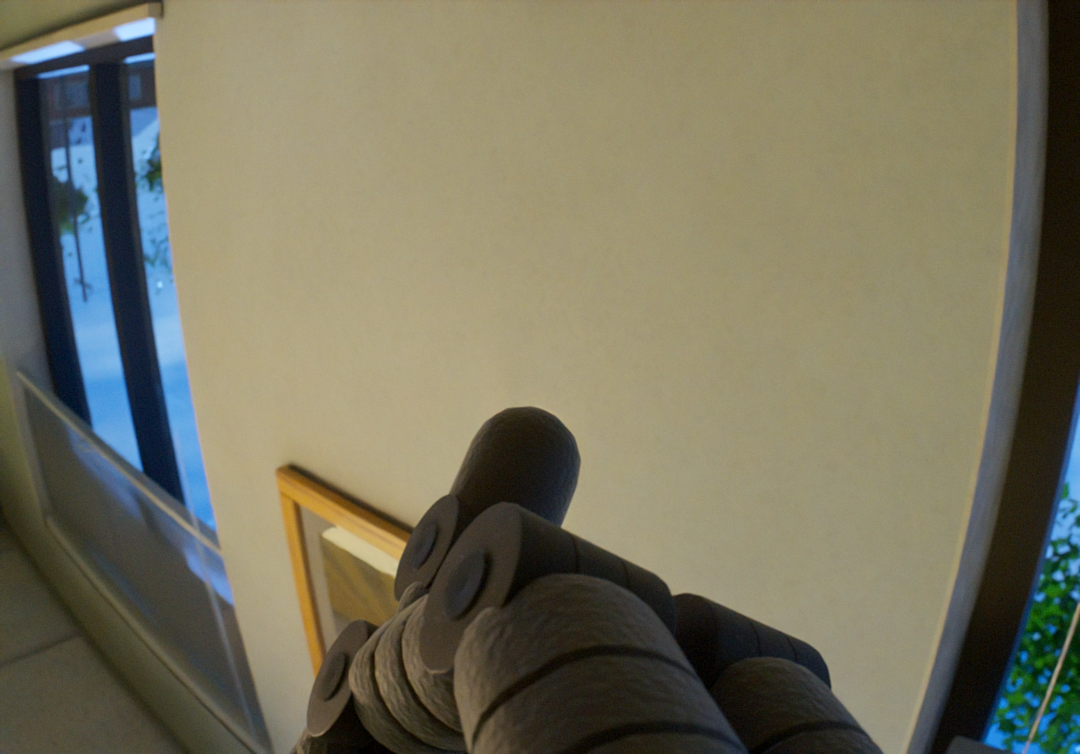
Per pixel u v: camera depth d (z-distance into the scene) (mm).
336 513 829
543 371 623
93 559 1802
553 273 598
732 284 506
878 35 414
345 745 116
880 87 420
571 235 580
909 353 438
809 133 453
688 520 562
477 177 627
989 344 406
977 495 435
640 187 536
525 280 616
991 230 395
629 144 534
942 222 412
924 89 404
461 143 631
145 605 1566
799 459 497
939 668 483
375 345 752
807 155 457
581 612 84
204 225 929
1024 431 512
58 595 2146
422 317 701
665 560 582
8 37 1400
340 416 815
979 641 552
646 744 63
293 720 1107
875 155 430
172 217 985
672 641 87
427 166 660
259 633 1096
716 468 539
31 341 1938
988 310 403
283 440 905
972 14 377
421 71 644
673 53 499
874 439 461
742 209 491
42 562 2186
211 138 882
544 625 83
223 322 943
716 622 104
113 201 1485
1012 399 480
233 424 982
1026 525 518
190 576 1302
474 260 647
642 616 87
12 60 1381
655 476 574
